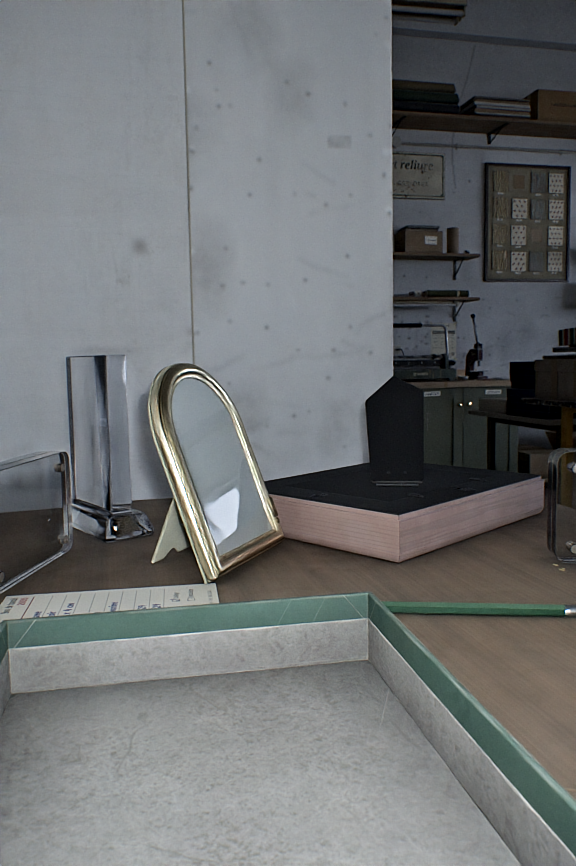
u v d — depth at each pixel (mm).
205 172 1061
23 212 1007
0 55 983
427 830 250
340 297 1125
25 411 1031
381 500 634
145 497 1082
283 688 360
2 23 980
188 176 1057
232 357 1094
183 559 610
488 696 354
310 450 1136
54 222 1018
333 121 1098
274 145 1081
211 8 1042
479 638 427
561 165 5753
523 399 2859
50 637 361
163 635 371
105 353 1050
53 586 542
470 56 5495
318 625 386
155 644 371
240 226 1079
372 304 1138
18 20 985
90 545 663
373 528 594
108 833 251
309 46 1080
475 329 5415
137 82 1027
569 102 5431
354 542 610
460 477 747
